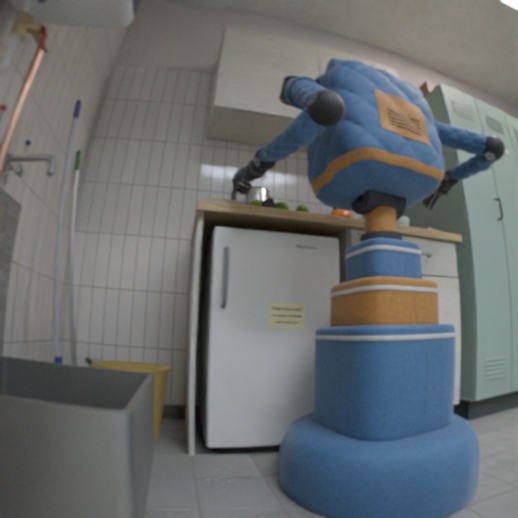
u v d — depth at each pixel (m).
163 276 1.617
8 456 0.402
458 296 1.405
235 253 1.186
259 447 1.165
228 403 1.080
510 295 1.489
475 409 1.361
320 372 0.918
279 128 1.699
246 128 1.705
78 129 1.417
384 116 0.884
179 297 1.618
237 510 0.671
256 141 1.832
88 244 1.548
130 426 0.483
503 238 1.545
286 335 1.176
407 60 2.414
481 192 1.560
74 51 1.138
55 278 1.076
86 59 1.296
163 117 1.772
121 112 1.715
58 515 0.403
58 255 1.095
